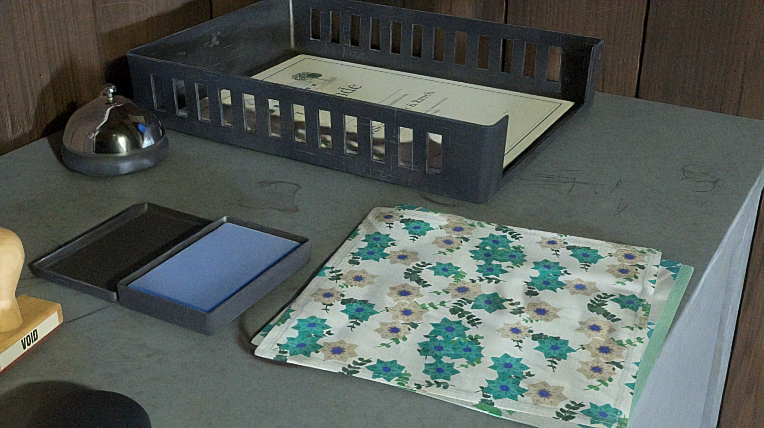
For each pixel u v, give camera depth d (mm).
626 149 851
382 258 671
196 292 609
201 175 797
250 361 569
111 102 799
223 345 583
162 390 544
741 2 1129
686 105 1204
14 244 546
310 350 572
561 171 809
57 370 560
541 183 788
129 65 870
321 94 779
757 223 1218
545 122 890
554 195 769
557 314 608
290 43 1082
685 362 806
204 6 1053
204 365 565
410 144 843
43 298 628
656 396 669
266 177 795
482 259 669
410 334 588
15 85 856
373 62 1041
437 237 698
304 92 787
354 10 1033
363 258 670
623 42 1213
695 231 717
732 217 737
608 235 710
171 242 690
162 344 584
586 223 727
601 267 662
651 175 803
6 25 834
